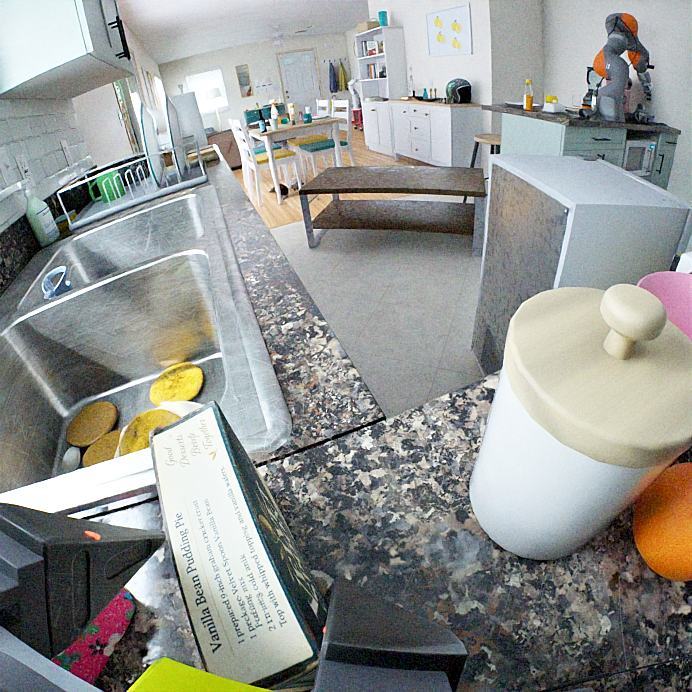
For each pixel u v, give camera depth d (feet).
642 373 0.321
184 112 4.421
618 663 0.329
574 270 2.472
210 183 2.828
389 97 13.198
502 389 0.432
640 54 4.969
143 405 1.784
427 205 8.366
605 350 0.357
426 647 0.164
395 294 6.484
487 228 3.805
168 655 0.439
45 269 2.012
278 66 23.136
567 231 2.294
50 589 0.180
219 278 1.381
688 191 6.505
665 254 2.355
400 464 0.695
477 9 7.848
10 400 1.338
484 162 11.100
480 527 0.569
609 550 0.476
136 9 7.938
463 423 0.746
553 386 0.332
